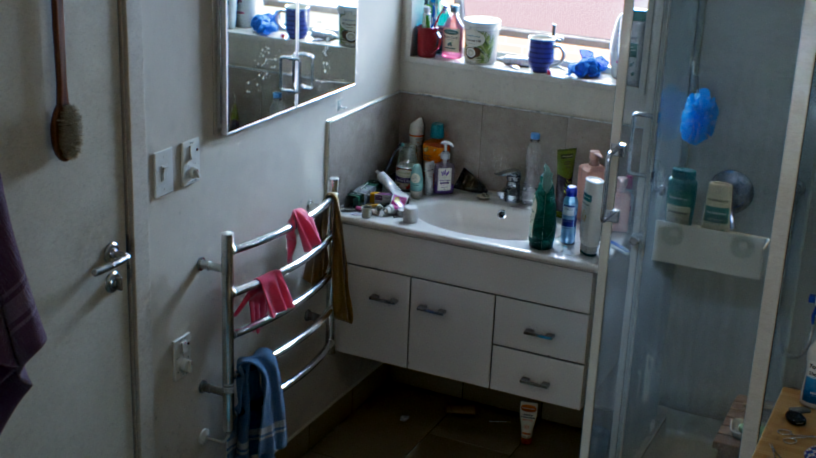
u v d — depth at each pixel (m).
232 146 3.394
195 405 3.461
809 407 2.823
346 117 3.954
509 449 4.203
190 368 3.337
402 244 3.901
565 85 4.035
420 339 3.973
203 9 3.155
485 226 4.116
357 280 4.011
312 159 3.820
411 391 4.576
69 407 2.957
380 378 4.572
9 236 2.467
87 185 2.870
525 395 3.867
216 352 3.512
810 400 2.816
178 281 3.274
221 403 3.587
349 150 4.014
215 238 3.400
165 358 3.283
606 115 4.005
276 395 3.534
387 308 3.993
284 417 3.577
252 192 3.533
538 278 3.733
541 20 4.343
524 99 4.109
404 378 4.617
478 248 3.790
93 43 2.800
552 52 4.042
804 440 2.679
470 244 3.781
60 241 2.819
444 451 4.171
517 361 3.845
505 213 4.099
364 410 4.421
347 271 3.813
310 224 3.535
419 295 3.927
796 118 2.818
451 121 4.235
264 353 3.499
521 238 4.057
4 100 2.577
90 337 2.982
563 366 3.781
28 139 2.663
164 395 3.311
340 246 3.790
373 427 4.306
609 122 3.994
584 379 3.786
